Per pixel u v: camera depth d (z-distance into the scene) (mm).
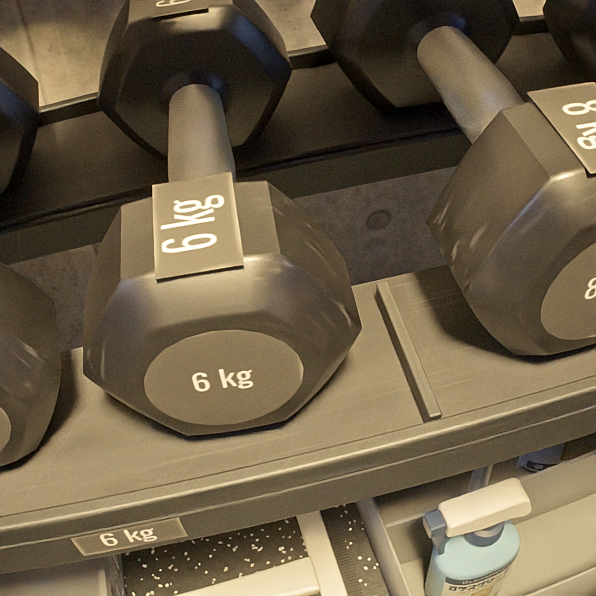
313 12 470
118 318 284
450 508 580
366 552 780
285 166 475
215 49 411
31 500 334
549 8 481
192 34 403
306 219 316
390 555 678
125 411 362
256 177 476
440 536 603
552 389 337
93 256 782
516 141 298
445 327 380
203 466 341
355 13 427
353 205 813
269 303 279
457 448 343
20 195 473
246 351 294
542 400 334
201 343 286
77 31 596
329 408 355
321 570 758
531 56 531
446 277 401
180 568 782
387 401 355
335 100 508
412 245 879
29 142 445
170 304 277
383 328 383
